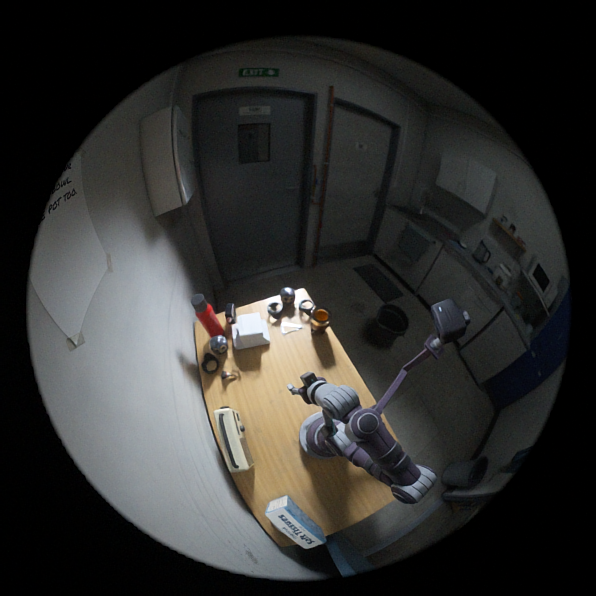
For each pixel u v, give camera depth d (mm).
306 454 431
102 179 97
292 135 990
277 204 1513
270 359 657
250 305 827
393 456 131
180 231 821
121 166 150
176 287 642
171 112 157
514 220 519
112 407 119
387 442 145
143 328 315
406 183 1656
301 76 396
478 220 1049
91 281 137
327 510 274
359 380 611
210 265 1569
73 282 85
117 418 117
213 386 563
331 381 609
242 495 302
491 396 943
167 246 590
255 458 409
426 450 816
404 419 1047
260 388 579
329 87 527
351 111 840
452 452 711
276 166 1200
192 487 173
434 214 1647
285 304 826
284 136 979
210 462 323
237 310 803
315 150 1092
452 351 1444
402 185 1670
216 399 532
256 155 4217
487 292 963
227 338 703
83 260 109
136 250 323
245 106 619
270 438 463
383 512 483
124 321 239
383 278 2156
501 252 880
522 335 538
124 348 216
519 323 601
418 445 868
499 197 589
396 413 1091
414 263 1796
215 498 203
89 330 121
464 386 1147
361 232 2255
